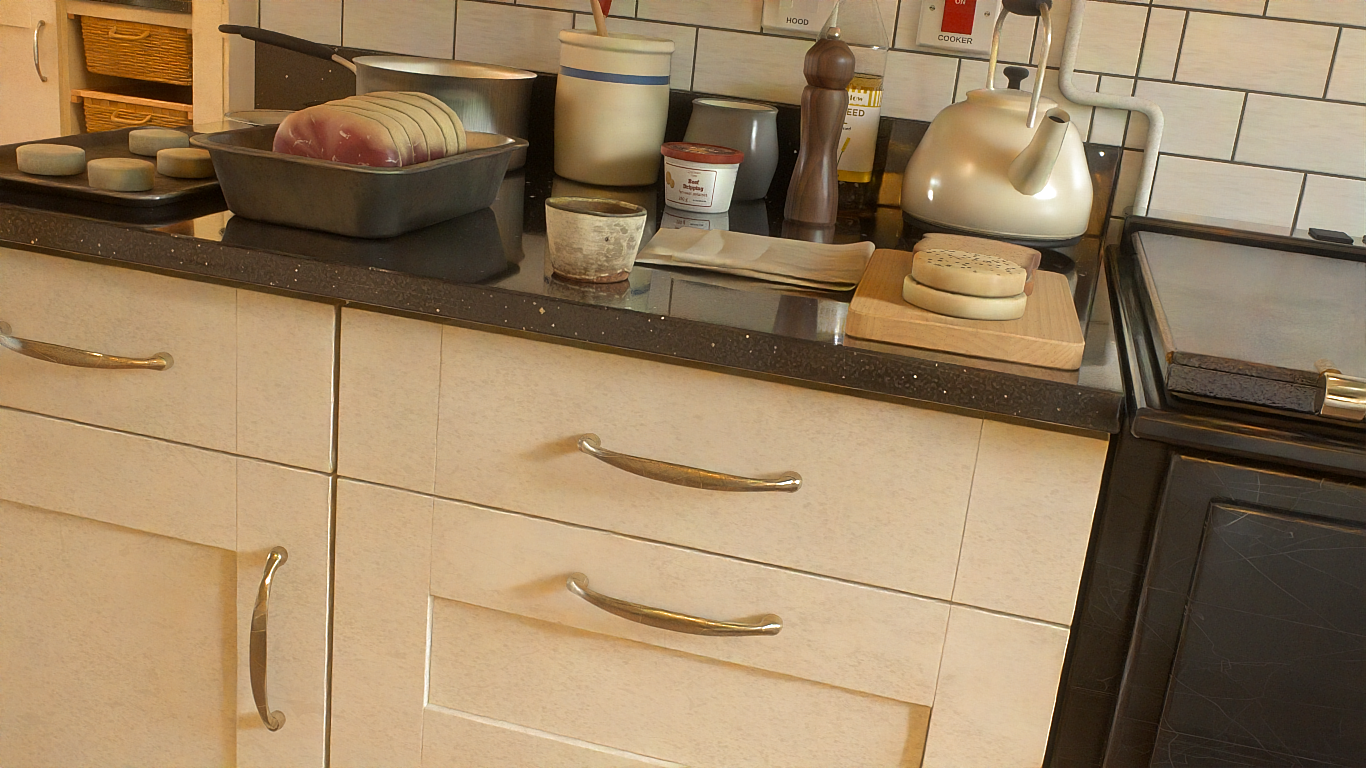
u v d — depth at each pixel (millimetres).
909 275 1028
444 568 1113
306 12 1706
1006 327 973
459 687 1150
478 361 1055
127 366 1109
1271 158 1458
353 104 1192
